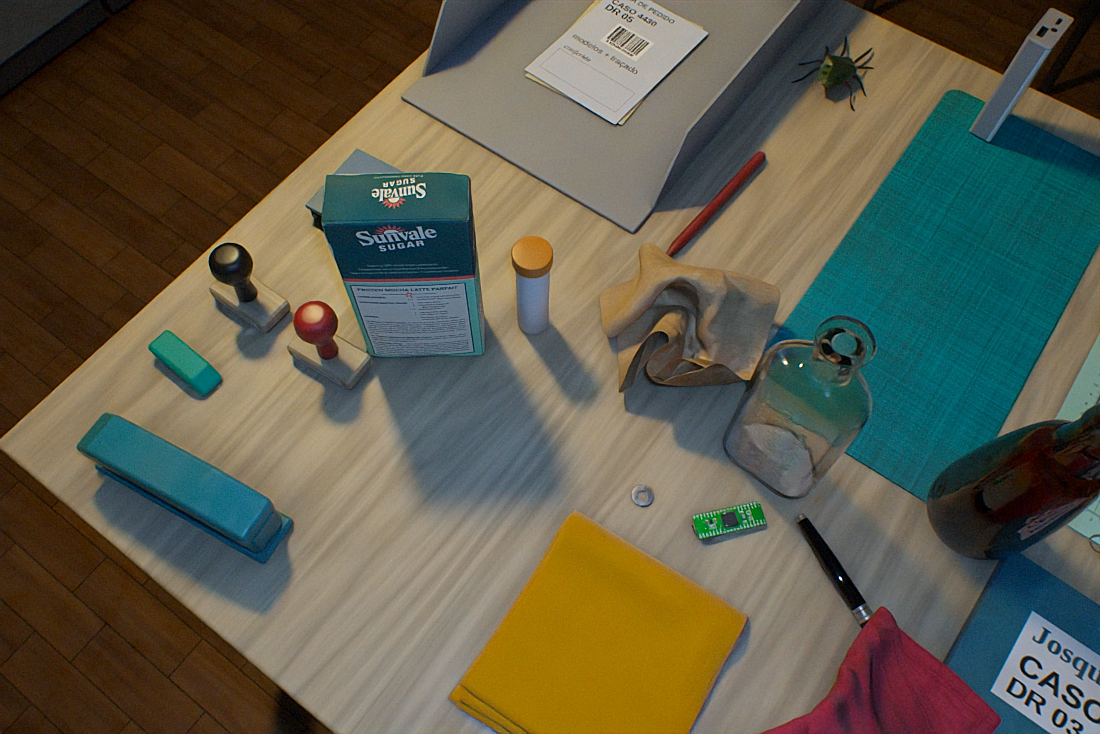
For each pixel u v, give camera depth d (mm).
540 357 694
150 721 1277
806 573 618
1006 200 766
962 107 815
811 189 772
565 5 866
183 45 1885
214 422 666
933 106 817
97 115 1794
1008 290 725
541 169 774
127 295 1602
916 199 766
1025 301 720
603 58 830
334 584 612
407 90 814
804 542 628
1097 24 1942
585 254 738
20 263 1631
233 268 648
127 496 639
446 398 677
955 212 760
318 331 626
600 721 567
